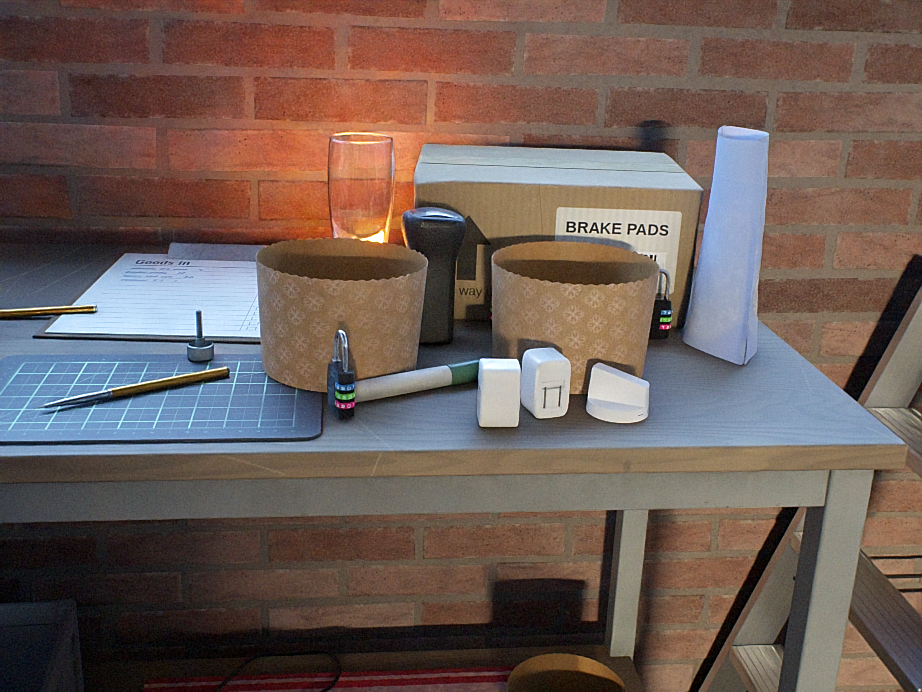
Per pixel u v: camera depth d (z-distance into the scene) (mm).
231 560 1536
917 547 1656
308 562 1552
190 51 1299
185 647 1577
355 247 972
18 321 1020
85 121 1315
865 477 846
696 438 818
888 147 1434
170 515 796
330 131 1349
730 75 1380
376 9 1307
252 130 1339
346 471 779
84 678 1439
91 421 802
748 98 1391
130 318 1027
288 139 1346
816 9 1362
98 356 932
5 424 792
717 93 1385
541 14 1329
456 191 1028
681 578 1627
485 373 805
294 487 799
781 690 939
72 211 1350
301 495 802
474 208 1034
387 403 862
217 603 1558
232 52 1305
